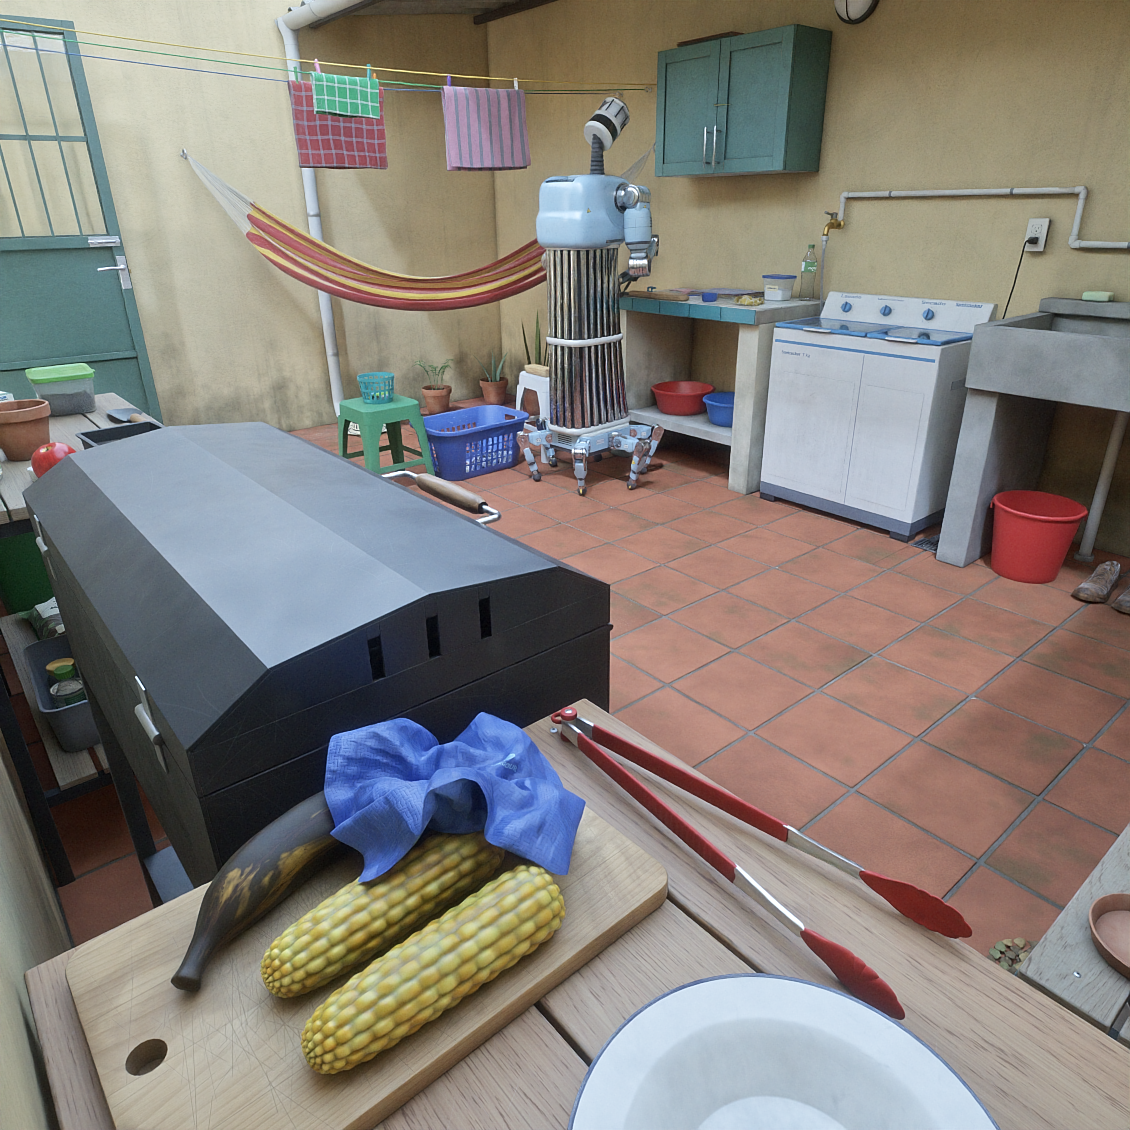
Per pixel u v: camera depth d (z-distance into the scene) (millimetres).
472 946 464
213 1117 415
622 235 3522
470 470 4038
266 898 519
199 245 4345
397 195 4973
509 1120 430
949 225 3225
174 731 609
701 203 4128
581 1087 414
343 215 4796
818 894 569
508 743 647
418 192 5054
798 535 3304
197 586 746
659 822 639
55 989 506
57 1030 480
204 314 4469
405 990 441
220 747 605
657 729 2086
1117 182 2759
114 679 852
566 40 4528
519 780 579
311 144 3379
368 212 4888
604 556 3128
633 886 555
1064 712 2130
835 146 3498
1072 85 2781
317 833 551
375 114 3300
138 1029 461
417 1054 446
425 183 5066
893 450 3144
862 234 3515
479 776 522
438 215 5190
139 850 1404
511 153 3750
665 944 532
